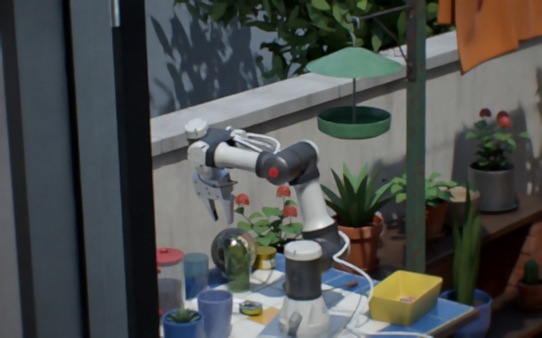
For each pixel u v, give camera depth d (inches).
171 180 175.83
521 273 216.95
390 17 272.12
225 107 185.36
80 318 78.06
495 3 169.48
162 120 180.00
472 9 166.03
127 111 78.17
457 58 215.83
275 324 145.71
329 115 156.48
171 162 175.32
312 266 142.08
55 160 74.93
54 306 76.53
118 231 79.12
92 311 77.98
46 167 74.56
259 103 186.89
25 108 72.91
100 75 76.29
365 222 190.71
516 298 204.91
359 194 188.77
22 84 72.52
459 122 220.45
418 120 160.97
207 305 142.11
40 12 72.63
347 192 188.48
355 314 144.17
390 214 210.94
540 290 201.69
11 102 73.04
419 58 159.20
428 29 271.49
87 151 75.83
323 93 193.62
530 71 233.27
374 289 148.41
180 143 174.80
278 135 189.36
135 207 79.73
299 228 177.67
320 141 196.08
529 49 231.96
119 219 79.02
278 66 285.92
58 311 76.80
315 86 194.85
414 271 165.82
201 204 180.50
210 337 143.46
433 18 291.80
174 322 139.41
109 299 79.45
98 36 75.75
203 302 142.23
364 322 147.03
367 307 150.75
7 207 75.42
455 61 216.98
